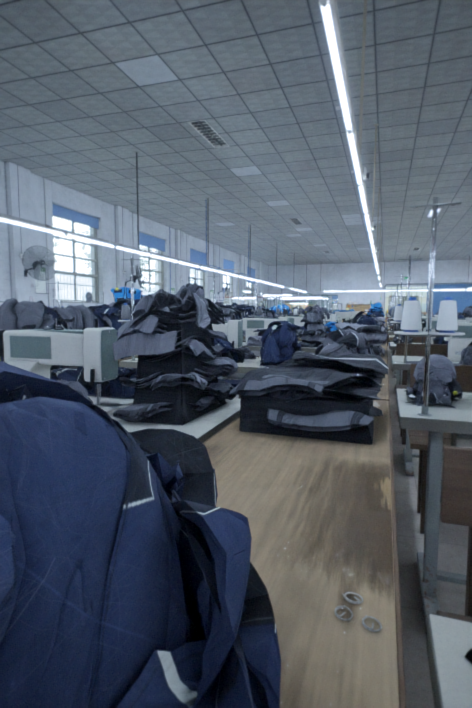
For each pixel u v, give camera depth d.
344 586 0.557
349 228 16.232
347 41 5.024
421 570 1.831
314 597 0.536
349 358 1.528
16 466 0.205
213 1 4.390
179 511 0.298
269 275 29.537
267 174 9.834
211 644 0.258
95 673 0.197
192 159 8.885
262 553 0.630
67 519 0.211
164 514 0.283
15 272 9.333
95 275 12.309
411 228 16.242
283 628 0.484
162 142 8.003
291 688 0.409
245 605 0.324
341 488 0.860
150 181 10.412
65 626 0.188
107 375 1.563
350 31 4.849
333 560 0.614
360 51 5.215
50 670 0.177
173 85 5.994
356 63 5.462
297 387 1.179
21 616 0.171
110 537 0.232
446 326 1.405
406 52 5.241
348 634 0.476
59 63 5.501
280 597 0.535
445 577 1.758
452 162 9.070
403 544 2.118
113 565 0.224
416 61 5.429
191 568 0.345
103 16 4.626
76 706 0.185
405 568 1.923
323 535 0.681
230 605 0.243
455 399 1.726
